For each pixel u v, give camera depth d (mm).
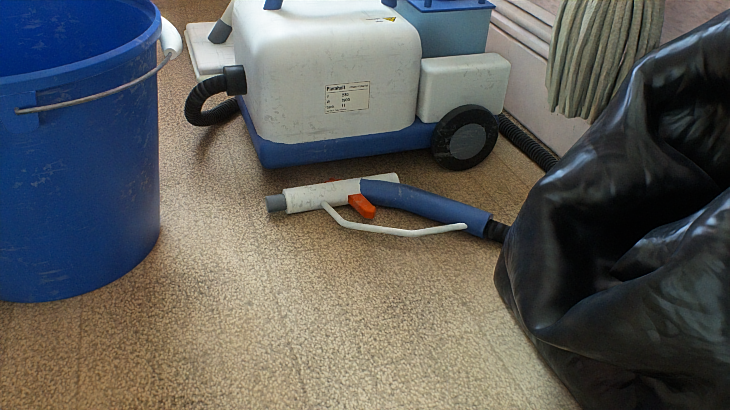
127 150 577
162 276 661
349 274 678
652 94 520
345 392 547
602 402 504
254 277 667
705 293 391
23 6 673
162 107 991
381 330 611
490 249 727
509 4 997
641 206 508
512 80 1000
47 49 700
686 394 444
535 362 587
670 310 405
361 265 692
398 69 764
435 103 813
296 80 726
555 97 730
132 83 522
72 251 589
